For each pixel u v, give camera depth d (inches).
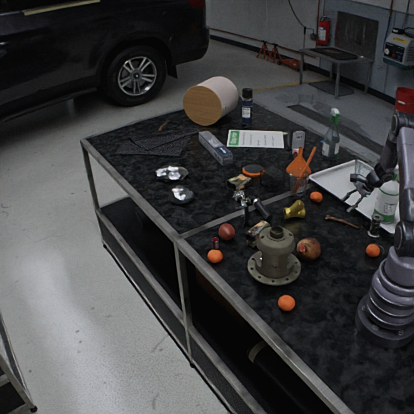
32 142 165.18
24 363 86.62
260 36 249.54
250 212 68.52
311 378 47.14
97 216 105.50
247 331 77.29
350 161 79.32
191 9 166.53
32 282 104.12
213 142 81.74
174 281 85.95
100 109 186.76
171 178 73.58
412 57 165.79
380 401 44.88
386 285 45.49
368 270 59.30
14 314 96.45
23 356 87.91
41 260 110.04
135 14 153.47
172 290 84.29
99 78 165.29
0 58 133.57
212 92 85.72
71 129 171.51
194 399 81.87
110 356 88.60
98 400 81.15
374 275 48.28
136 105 186.15
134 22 155.60
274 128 91.68
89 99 199.03
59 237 116.84
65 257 110.69
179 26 169.22
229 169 78.21
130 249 92.91
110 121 174.78
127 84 178.68
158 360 88.12
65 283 103.77
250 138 87.63
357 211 68.33
